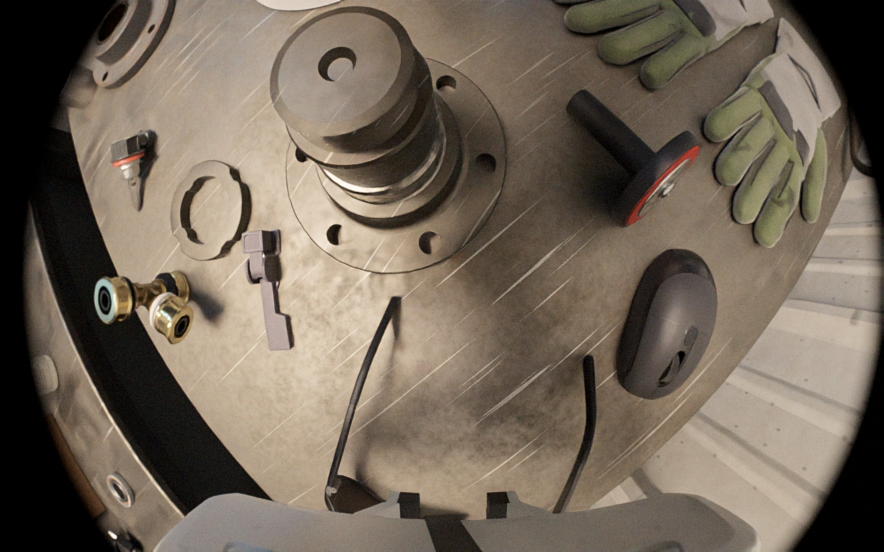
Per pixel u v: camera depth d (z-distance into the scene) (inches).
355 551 3.81
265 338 9.07
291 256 8.97
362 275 9.02
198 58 8.60
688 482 9.28
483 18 8.70
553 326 9.13
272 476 9.28
